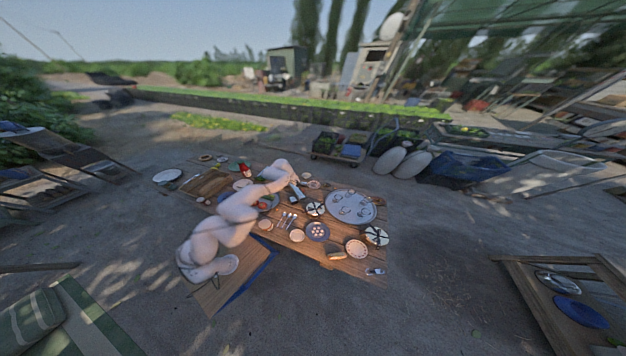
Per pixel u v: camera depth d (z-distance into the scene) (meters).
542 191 1.850
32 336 0.828
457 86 7.358
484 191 1.717
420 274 1.128
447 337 0.869
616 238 1.356
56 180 1.504
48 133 1.370
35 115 2.209
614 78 2.347
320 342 0.856
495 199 1.692
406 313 0.953
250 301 1.004
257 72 7.158
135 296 1.026
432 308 0.972
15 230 1.435
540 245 1.304
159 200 1.744
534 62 7.334
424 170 1.960
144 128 3.675
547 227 1.448
